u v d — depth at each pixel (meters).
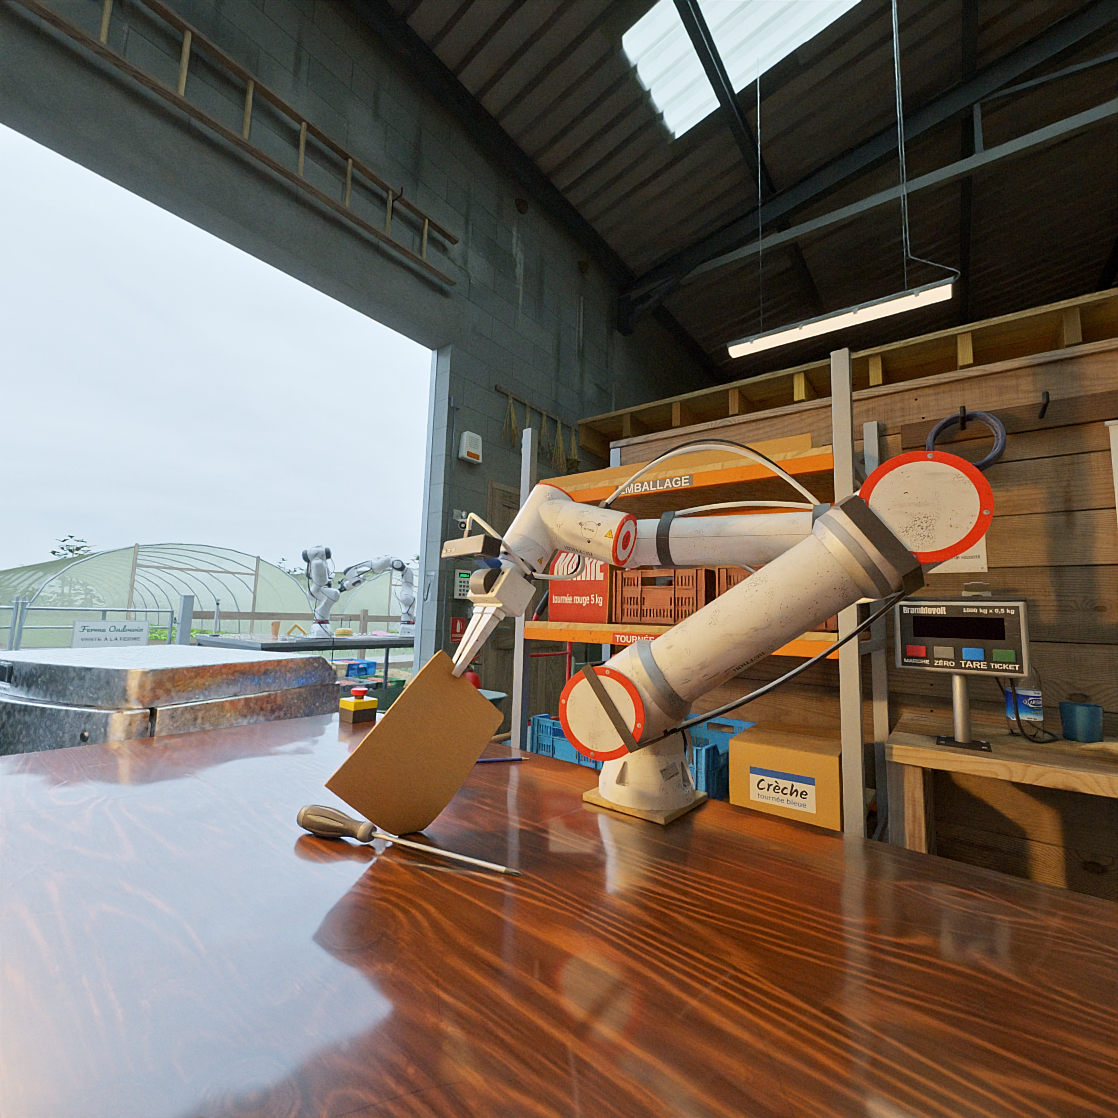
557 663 4.494
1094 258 6.297
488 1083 0.318
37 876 0.542
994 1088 0.325
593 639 1.643
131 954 0.426
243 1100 0.303
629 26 3.450
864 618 1.742
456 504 3.640
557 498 0.818
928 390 1.701
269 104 2.725
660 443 2.275
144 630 5.287
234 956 0.427
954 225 5.509
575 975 0.416
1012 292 6.744
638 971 0.423
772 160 4.584
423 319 3.474
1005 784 1.489
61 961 0.415
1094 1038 0.368
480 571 0.771
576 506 0.791
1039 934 0.491
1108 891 1.349
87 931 0.454
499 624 3.926
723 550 0.779
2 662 1.362
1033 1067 0.342
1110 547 1.411
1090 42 3.504
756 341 3.420
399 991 0.393
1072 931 0.498
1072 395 1.490
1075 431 1.477
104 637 5.037
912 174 4.853
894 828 1.202
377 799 0.641
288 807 0.749
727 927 0.488
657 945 0.458
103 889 0.521
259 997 0.383
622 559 0.781
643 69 3.708
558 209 4.521
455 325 3.701
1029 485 1.525
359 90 3.159
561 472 4.643
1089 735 1.275
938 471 0.529
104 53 2.134
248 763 0.953
